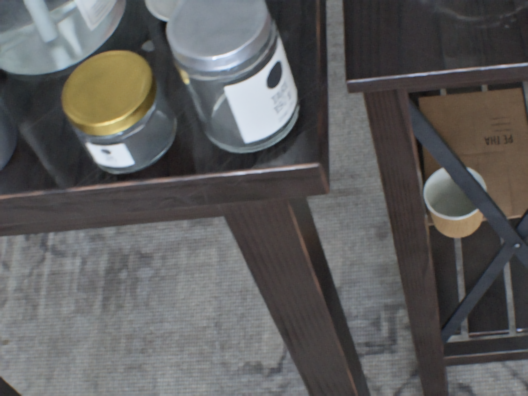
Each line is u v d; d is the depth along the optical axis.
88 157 0.716
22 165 0.727
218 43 0.609
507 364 1.480
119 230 1.774
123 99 0.659
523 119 1.506
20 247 1.803
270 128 0.669
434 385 1.417
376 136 0.905
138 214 0.802
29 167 0.724
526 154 1.471
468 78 0.807
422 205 1.004
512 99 1.530
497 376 1.473
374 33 0.839
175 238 1.738
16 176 0.722
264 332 1.603
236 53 0.604
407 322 1.556
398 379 1.509
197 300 1.662
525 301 1.350
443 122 1.535
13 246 1.808
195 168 0.689
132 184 0.696
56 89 0.760
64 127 0.737
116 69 0.675
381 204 1.683
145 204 0.717
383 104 0.864
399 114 0.876
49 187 0.709
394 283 1.598
